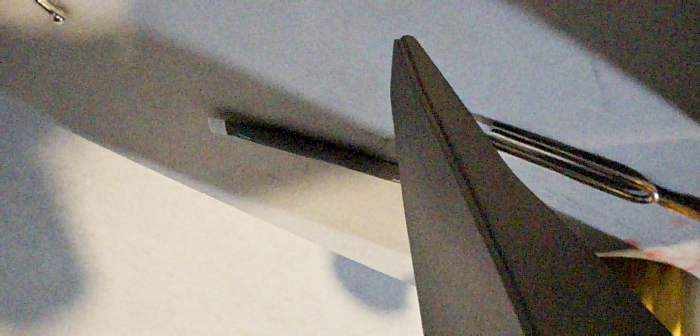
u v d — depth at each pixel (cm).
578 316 5.3
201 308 44.1
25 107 33.5
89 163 44.4
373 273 50.8
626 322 5.2
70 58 26.7
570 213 25.7
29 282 39.6
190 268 44.9
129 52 24.7
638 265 27.2
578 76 18.1
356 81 22.0
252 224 48.1
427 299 8.6
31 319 38.8
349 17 19.1
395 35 19.2
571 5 15.7
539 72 18.6
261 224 48.4
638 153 20.5
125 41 24.1
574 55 17.4
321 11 19.2
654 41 15.7
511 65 18.7
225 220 47.3
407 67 7.7
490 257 5.8
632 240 26.2
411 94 7.7
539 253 5.7
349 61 21.1
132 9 21.9
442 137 6.9
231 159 31.2
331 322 47.8
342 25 19.5
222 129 27.3
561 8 16.0
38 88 30.6
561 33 16.8
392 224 32.4
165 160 34.0
